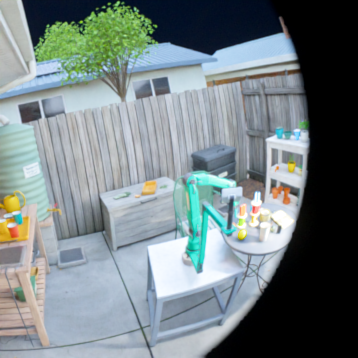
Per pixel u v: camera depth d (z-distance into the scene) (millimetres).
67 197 3182
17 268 1351
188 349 897
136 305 1613
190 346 915
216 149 2660
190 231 1226
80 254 2652
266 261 1216
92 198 3163
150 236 2561
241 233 997
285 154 1978
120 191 2937
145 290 1762
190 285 1014
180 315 1277
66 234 3231
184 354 871
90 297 1916
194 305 1304
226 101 2907
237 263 956
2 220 1934
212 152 2601
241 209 1117
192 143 3010
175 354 914
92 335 1423
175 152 3036
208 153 2622
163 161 3059
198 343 900
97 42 5011
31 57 2580
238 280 888
